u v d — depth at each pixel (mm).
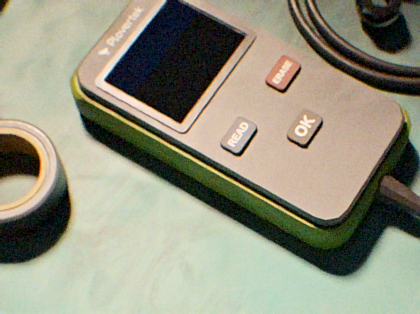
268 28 466
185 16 436
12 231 412
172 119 416
